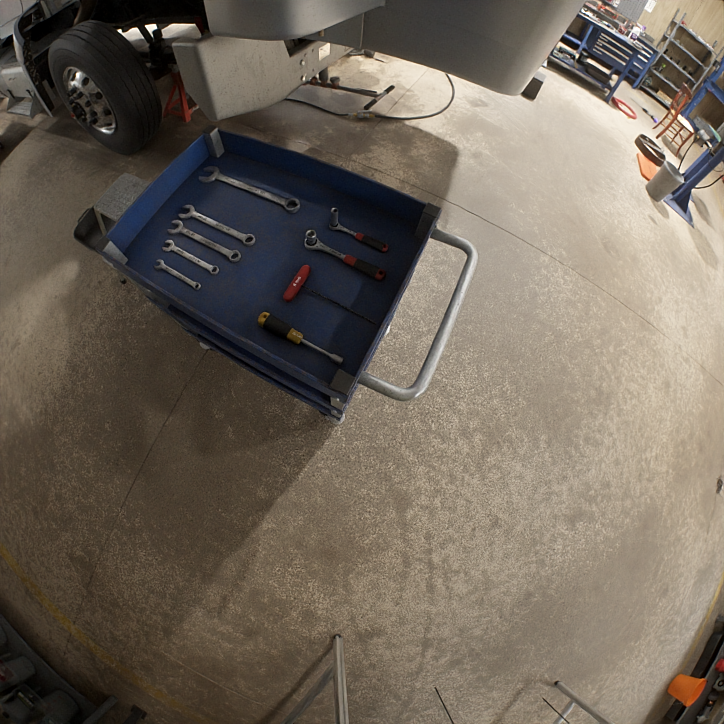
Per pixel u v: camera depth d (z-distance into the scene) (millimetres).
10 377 1273
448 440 1365
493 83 1011
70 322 1429
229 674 882
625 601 1024
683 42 2263
